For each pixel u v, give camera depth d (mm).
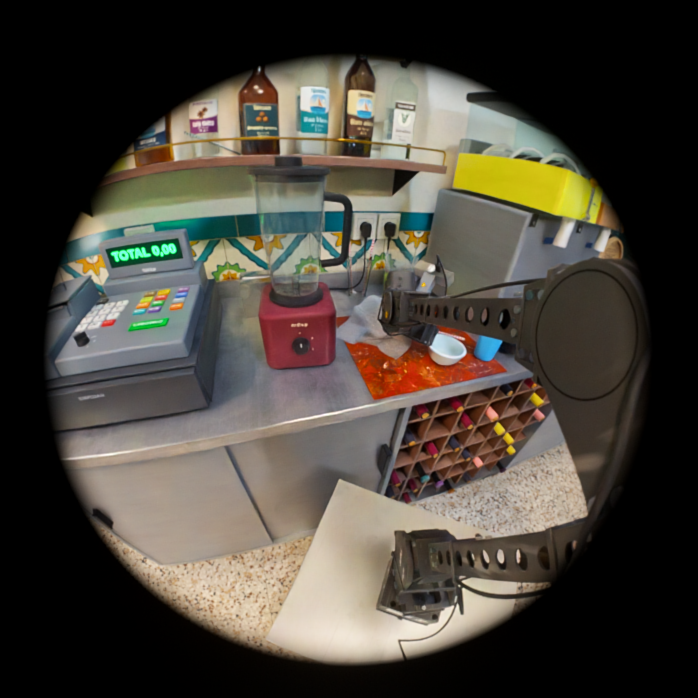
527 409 942
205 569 975
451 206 801
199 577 946
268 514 840
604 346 88
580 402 99
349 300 936
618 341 81
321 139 561
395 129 623
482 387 654
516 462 1301
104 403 431
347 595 425
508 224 618
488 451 1081
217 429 492
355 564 467
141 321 490
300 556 1055
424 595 373
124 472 503
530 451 1268
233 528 802
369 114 586
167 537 732
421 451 933
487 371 661
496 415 844
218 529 780
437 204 864
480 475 1259
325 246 915
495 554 185
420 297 437
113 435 458
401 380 619
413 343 741
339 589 432
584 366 97
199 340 522
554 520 1175
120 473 501
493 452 1218
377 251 983
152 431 475
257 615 867
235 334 739
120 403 442
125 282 584
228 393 565
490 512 1224
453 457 1027
